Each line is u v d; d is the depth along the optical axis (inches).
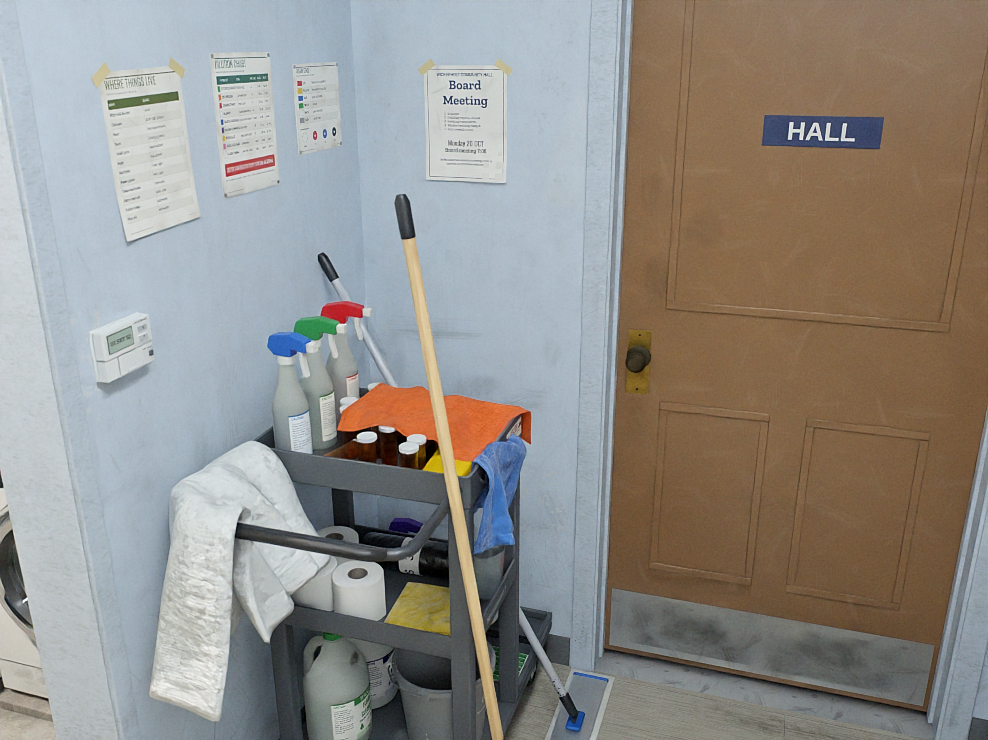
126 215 61.83
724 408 94.52
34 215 53.88
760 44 82.19
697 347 93.29
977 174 80.16
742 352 91.99
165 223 65.72
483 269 93.80
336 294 92.56
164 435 68.43
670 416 96.70
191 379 70.90
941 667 94.93
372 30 89.18
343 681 81.88
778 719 98.35
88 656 64.80
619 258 91.38
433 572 84.05
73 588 62.93
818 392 90.90
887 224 83.80
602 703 100.45
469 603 68.06
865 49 79.70
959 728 93.39
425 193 93.06
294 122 81.44
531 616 103.68
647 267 92.19
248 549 63.98
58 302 56.38
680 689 102.92
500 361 96.66
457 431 75.33
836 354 89.12
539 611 103.29
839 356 89.09
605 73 83.12
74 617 63.89
